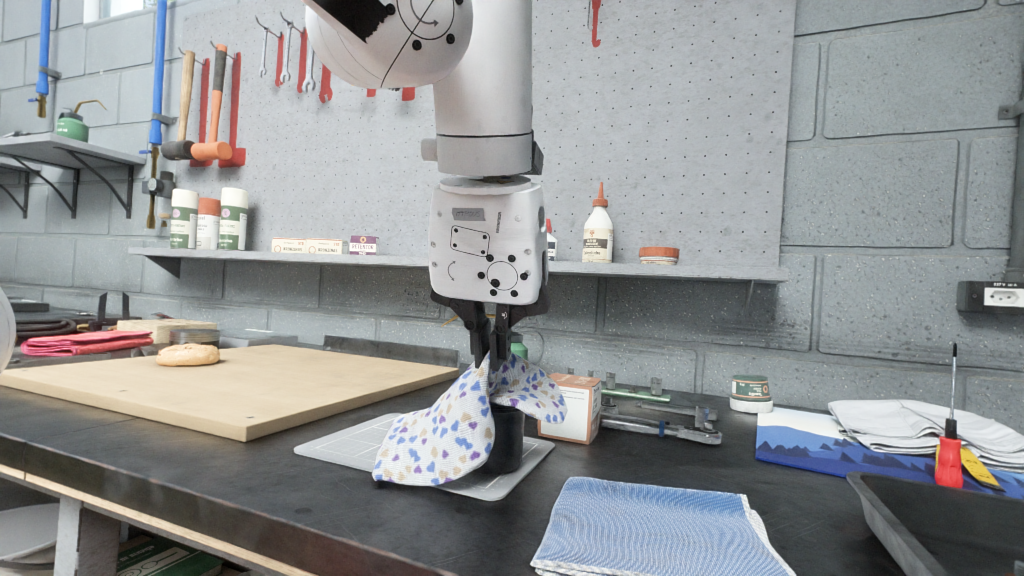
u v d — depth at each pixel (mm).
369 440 525
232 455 468
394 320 1228
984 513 380
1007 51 782
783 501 438
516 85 329
